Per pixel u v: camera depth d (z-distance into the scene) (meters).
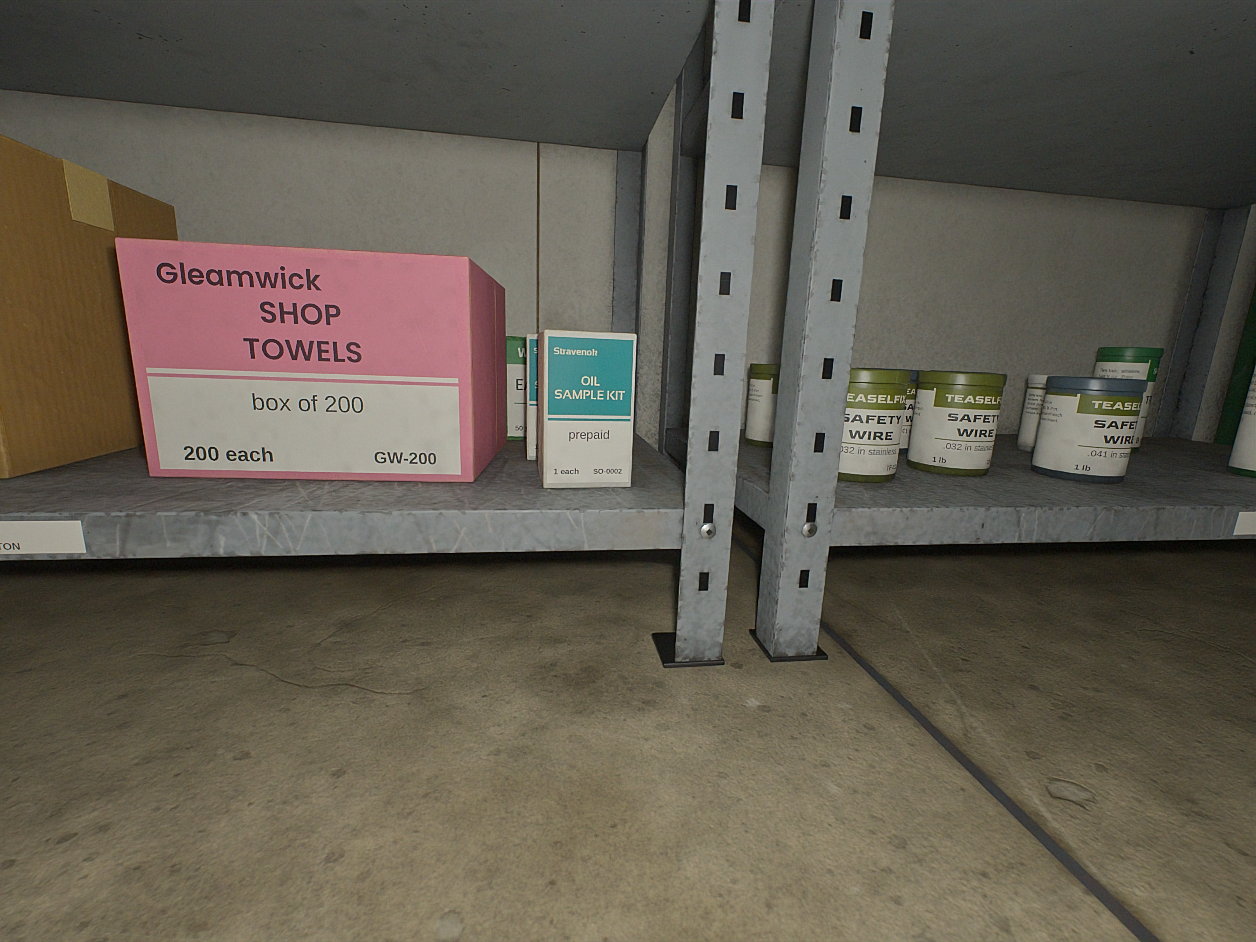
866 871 0.248
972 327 0.883
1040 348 0.909
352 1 0.437
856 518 0.408
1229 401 0.967
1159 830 0.277
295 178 0.697
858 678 0.401
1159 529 0.454
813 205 0.358
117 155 0.663
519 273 0.761
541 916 0.223
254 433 0.414
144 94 0.620
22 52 0.537
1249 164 0.696
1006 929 0.225
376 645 0.420
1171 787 0.307
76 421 0.454
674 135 0.737
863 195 0.354
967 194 0.835
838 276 0.363
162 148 0.669
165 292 0.389
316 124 0.688
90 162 0.661
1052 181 0.786
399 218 0.724
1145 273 0.910
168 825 0.258
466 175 0.725
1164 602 0.557
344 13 0.453
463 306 0.408
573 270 0.772
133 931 0.211
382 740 0.319
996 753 0.328
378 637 0.431
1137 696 0.392
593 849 0.254
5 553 0.325
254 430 0.414
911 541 0.420
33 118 0.644
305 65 0.541
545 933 0.217
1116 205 0.876
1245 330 0.945
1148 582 0.609
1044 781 0.307
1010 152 0.688
